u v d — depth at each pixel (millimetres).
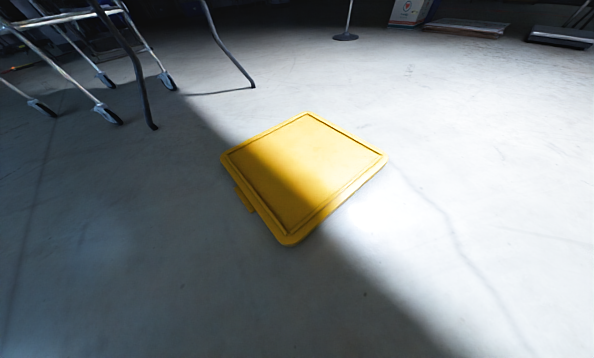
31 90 1265
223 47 688
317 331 264
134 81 1159
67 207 462
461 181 428
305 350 251
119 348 265
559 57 981
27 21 451
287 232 332
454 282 291
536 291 272
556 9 2332
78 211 450
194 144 611
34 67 1900
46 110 820
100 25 3766
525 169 439
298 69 1061
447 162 473
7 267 362
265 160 479
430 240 340
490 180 424
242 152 509
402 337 252
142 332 276
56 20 499
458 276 296
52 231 415
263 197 397
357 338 255
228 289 309
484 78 822
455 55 1072
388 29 1721
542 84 753
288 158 478
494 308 264
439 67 947
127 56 1760
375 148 481
